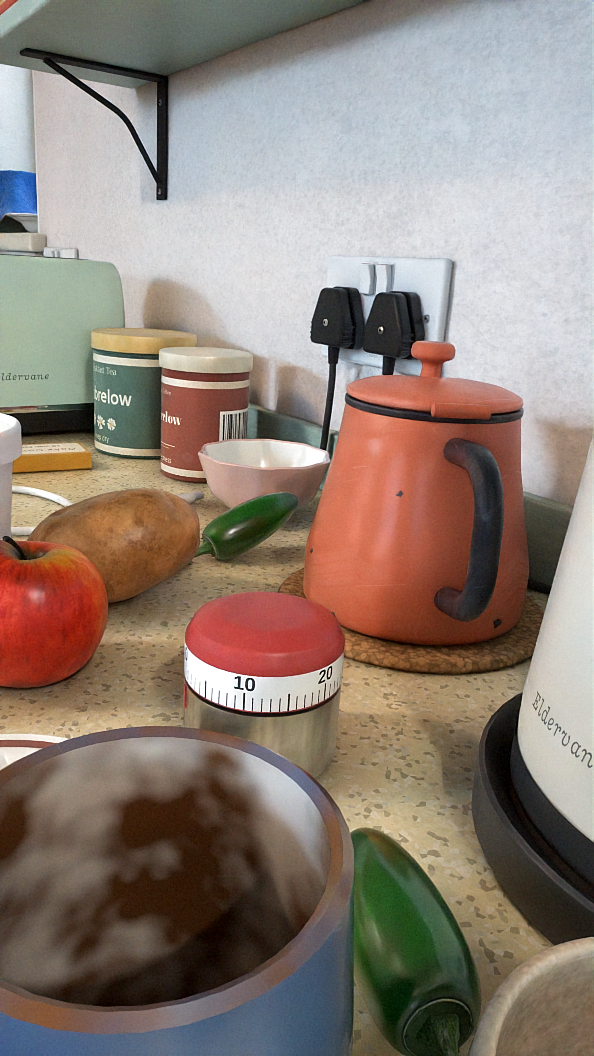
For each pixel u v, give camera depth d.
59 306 0.857
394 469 0.412
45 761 0.162
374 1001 0.196
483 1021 0.143
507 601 0.431
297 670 0.291
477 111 0.559
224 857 0.182
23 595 0.343
